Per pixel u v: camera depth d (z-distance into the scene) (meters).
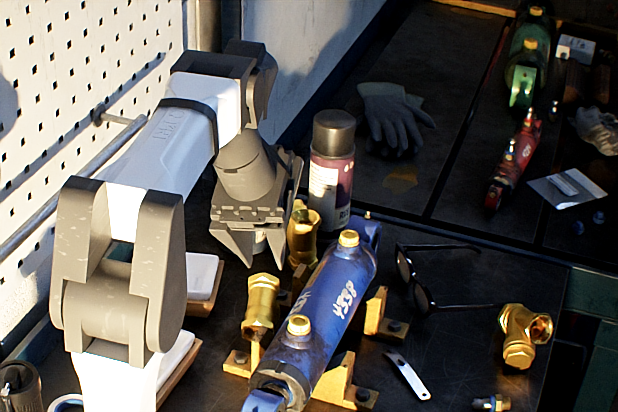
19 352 1.164
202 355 1.221
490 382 1.148
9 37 1.016
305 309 1.134
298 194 1.614
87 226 0.693
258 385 1.075
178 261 0.703
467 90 1.942
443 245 1.349
